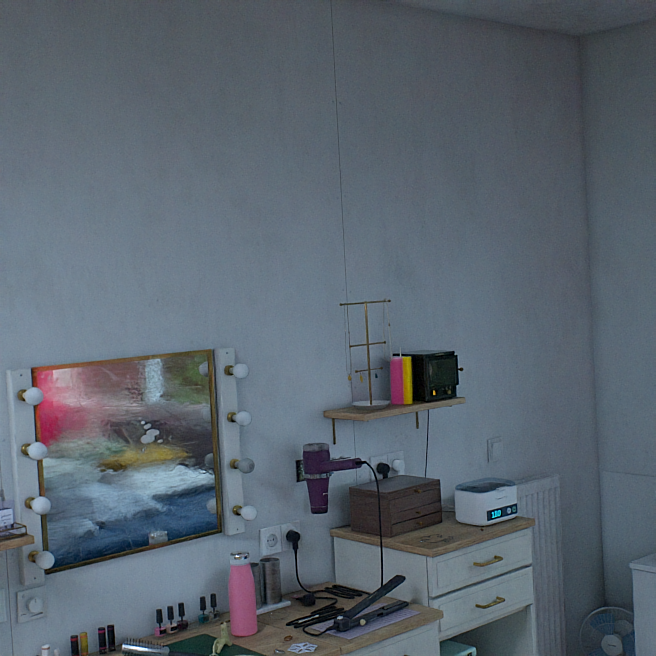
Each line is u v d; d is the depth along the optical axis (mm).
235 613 2950
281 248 3344
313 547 3424
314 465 3294
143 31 3022
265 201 3304
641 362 4264
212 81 3176
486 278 3982
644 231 4215
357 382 3553
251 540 3262
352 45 3545
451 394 3589
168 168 3074
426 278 3771
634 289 4265
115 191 2961
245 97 3255
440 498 3456
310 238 3422
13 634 2760
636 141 4214
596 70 4324
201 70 3150
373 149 3606
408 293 3712
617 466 4377
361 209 3568
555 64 4262
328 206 3473
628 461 4338
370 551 3332
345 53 3524
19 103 2777
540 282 4193
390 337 3495
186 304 3112
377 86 3619
